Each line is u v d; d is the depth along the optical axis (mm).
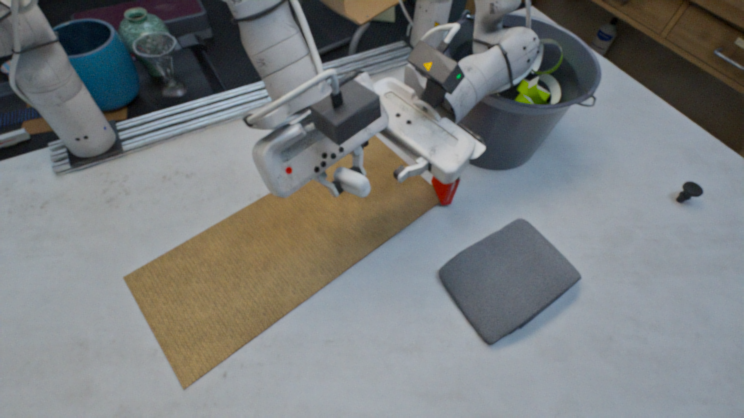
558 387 661
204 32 2308
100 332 670
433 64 519
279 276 741
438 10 1034
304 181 526
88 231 776
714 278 795
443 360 675
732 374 689
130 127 920
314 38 2485
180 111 954
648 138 1018
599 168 948
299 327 693
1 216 785
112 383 627
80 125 787
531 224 799
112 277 726
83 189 832
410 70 620
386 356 673
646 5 1404
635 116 1064
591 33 2171
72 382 624
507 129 802
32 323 672
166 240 775
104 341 662
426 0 1021
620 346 706
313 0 2738
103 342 661
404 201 855
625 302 755
